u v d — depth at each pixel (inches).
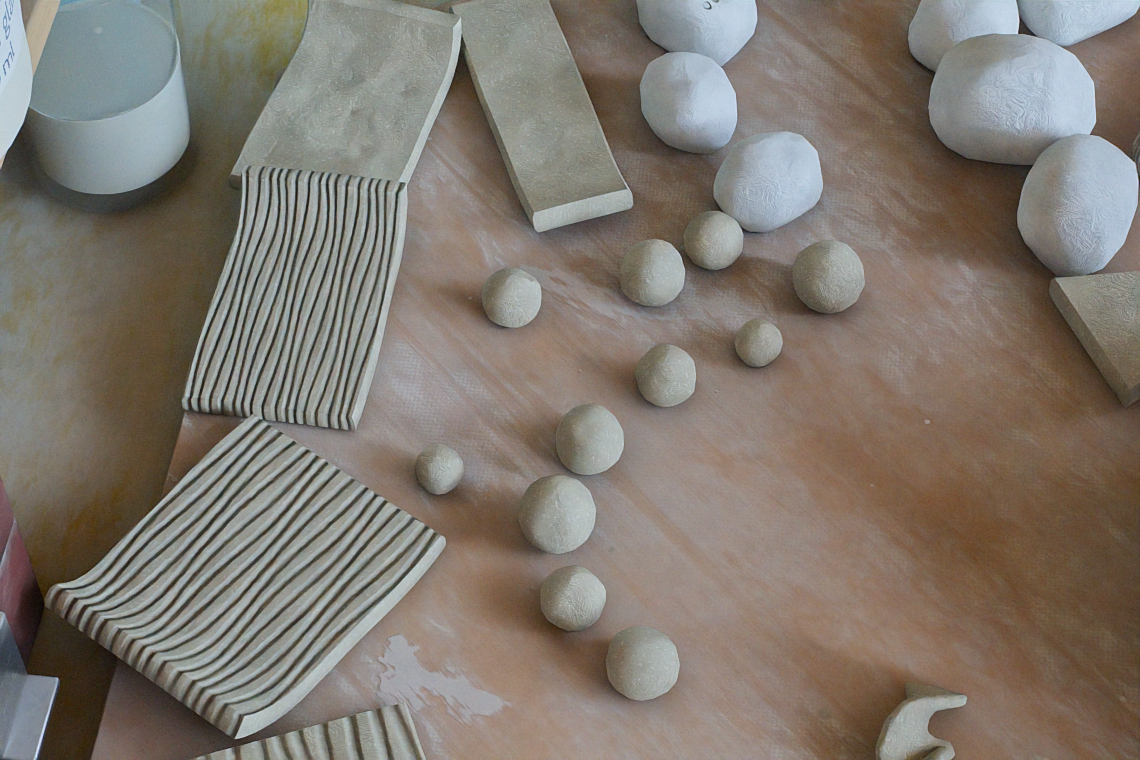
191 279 30.90
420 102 31.54
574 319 29.79
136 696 26.84
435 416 28.98
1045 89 30.17
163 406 29.74
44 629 27.92
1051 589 27.41
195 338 30.34
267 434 28.54
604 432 27.98
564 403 29.06
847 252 29.35
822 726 26.45
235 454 28.37
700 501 28.20
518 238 30.56
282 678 26.60
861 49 32.35
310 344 29.30
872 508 28.09
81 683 27.50
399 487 28.40
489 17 32.41
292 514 27.88
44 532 28.70
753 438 28.70
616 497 28.25
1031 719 26.45
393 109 31.48
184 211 31.56
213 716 26.02
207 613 27.11
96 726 27.17
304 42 32.21
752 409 28.95
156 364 30.12
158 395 29.84
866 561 27.67
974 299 29.85
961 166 31.11
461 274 30.24
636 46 32.46
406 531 27.71
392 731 26.19
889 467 28.42
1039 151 30.46
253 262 30.06
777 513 28.08
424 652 27.10
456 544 27.92
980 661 26.88
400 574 27.37
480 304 29.96
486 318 29.83
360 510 27.90
